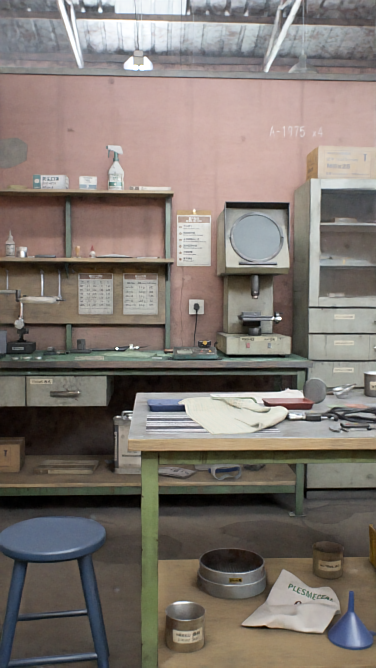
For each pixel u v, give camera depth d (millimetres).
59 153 3842
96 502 3571
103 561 2760
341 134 3914
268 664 1587
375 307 3574
